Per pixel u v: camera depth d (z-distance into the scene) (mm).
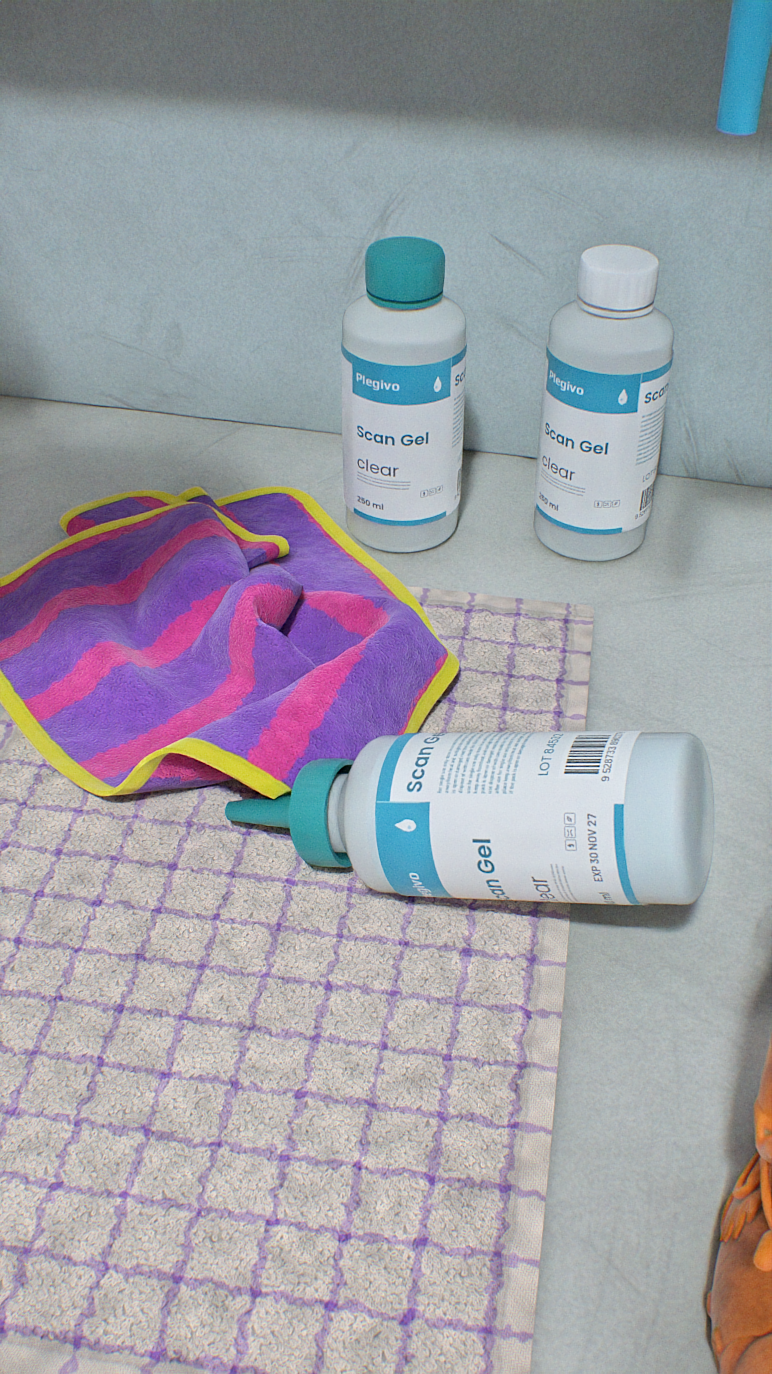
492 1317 362
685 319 653
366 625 568
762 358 656
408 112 620
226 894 479
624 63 585
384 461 616
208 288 701
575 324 583
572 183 624
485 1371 351
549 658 584
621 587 632
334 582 622
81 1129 405
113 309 721
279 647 541
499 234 648
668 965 461
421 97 615
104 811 510
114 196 680
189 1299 365
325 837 463
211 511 616
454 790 434
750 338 651
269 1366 351
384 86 615
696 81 583
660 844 408
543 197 631
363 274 677
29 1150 399
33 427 744
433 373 590
